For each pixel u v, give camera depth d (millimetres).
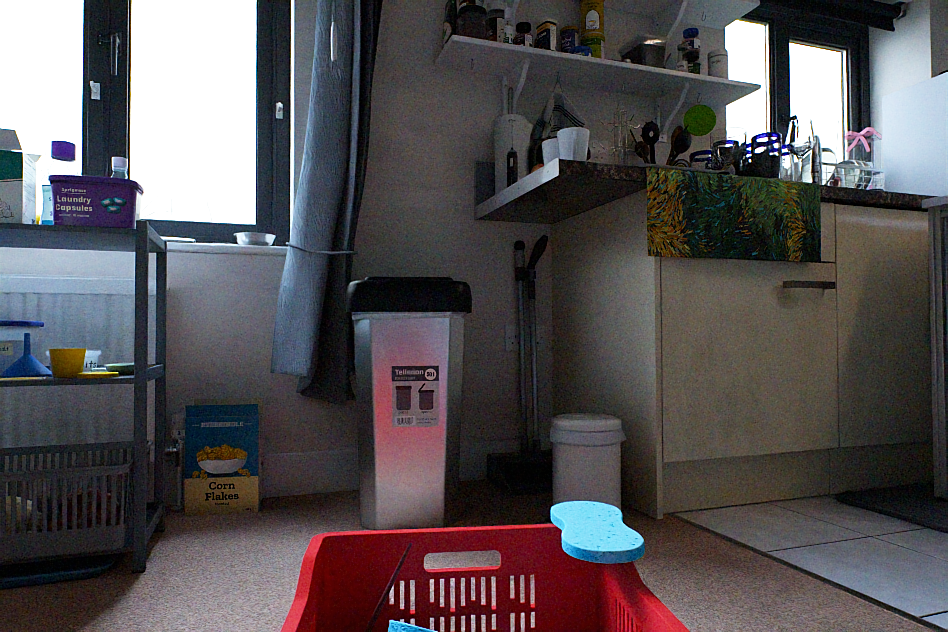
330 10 1846
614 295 1802
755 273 1730
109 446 1492
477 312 2095
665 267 1633
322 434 1919
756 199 1702
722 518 1616
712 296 1680
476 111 2112
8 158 1229
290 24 2115
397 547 837
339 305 1778
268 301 1877
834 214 1837
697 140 2410
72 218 1259
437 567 1282
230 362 1837
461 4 1943
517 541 854
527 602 853
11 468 1425
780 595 1137
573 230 2037
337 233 1822
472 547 848
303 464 1884
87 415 1628
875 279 1879
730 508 1709
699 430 1655
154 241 1383
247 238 1867
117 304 1657
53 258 1697
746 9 2303
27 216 1264
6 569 1276
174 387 1787
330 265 1831
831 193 1803
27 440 1583
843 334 1831
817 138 2328
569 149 1622
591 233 1927
